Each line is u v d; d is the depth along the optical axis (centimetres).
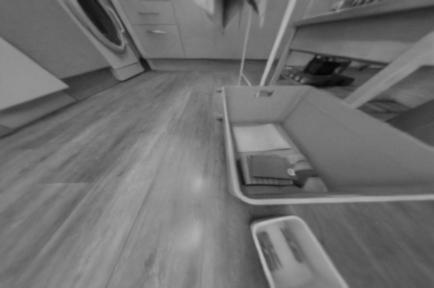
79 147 42.1
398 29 24.0
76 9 66.9
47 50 56.2
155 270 20.1
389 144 19.8
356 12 29.0
